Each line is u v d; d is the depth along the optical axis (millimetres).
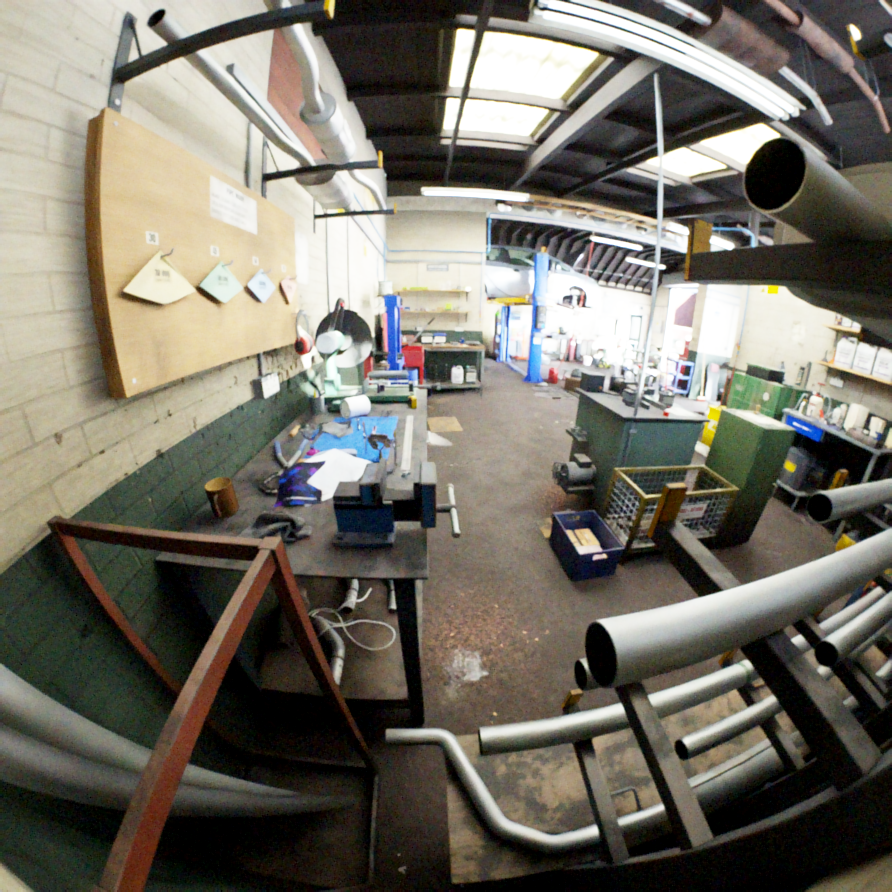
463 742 678
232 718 803
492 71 1620
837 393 1993
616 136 2362
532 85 1792
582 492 2333
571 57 1333
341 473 1015
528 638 1411
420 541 763
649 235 4979
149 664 505
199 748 607
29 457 321
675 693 470
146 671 521
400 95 1860
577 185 3965
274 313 1193
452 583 1766
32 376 320
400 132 2693
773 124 1126
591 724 448
